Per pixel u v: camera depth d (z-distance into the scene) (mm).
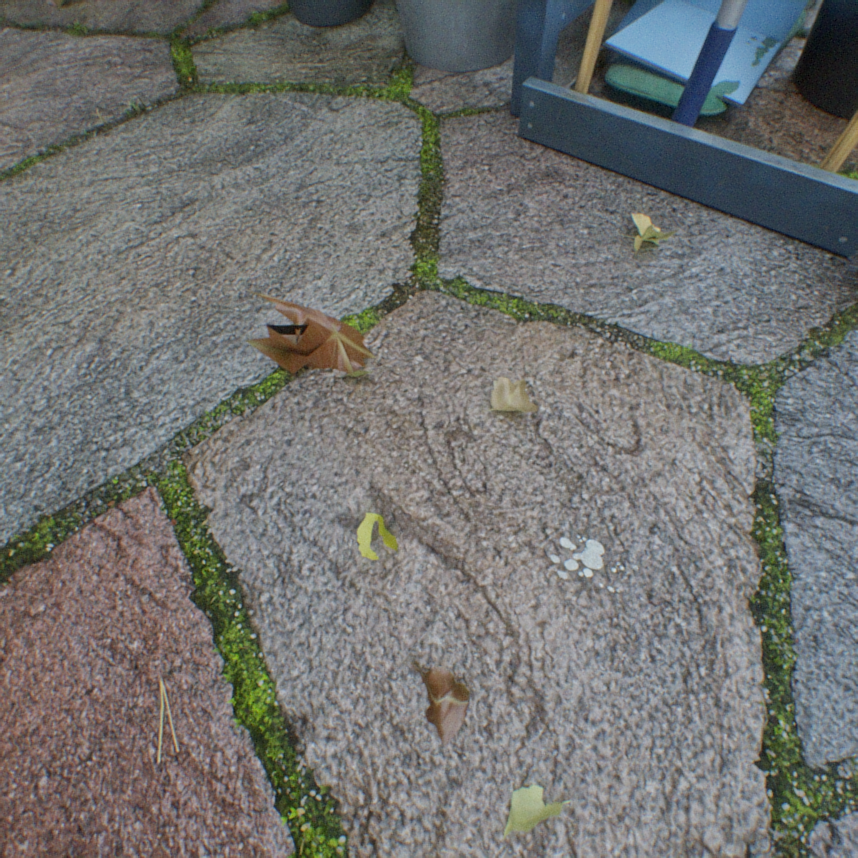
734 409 474
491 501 448
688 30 724
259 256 620
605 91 739
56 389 543
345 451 482
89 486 483
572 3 644
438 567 423
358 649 397
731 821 330
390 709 375
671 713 361
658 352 510
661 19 733
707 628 386
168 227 659
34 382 550
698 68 538
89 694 396
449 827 339
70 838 352
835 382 481
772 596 389
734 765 344
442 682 369
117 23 963
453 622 401
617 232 596
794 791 332
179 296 597
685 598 397
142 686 396
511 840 333
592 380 501
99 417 521
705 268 560
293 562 433
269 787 359
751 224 588
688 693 366
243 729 378
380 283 583
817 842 322
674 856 324
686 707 362
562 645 388
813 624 383
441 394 505
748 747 348
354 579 423
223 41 893
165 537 454
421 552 430
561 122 638
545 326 538
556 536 429
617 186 635
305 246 622
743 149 540
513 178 657
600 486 447
